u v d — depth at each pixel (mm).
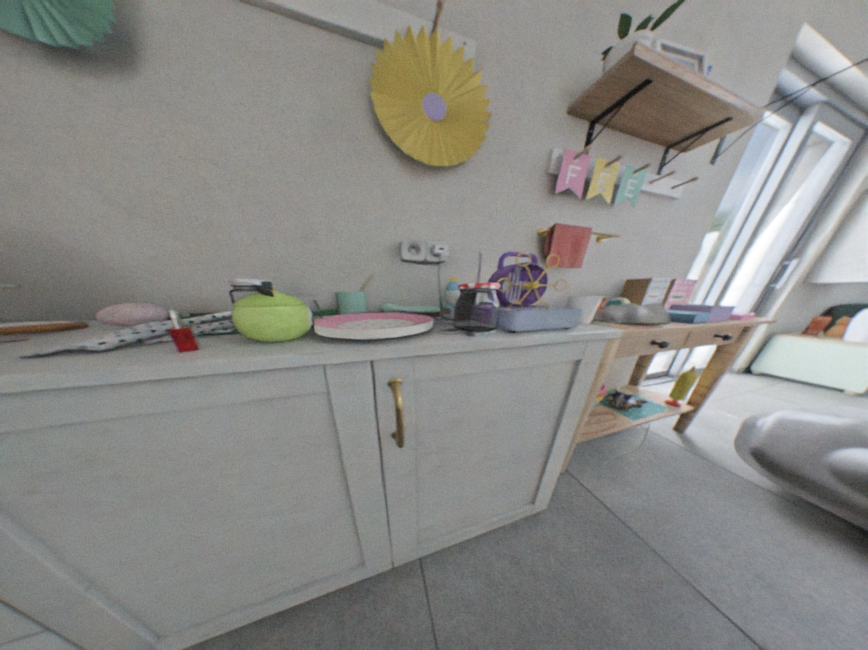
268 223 476
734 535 545
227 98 393
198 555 290
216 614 344
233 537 297
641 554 504
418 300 649
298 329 264
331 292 568
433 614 410
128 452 217
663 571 474
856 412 687
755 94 740
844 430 624
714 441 886
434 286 648
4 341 255
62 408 182
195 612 328
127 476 225
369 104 454
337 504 334
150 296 462
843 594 439
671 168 749
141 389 194
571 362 378
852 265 1236
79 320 427
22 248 386
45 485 206
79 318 442
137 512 243
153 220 422
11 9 282
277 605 370
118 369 174
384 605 421
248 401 234
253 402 236
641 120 598
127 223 413
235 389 218
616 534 546
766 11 641
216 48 369
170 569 285
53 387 166
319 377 241
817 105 951
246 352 217
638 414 824
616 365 1101
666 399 952
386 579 459
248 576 334
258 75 394
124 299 452
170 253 447
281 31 383
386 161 499
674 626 396
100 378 173
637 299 810
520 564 485
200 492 257
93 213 396
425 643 376
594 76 565
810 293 1495
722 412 1098
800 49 773
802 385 1419
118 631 288
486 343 280
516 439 415
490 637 383
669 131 639
